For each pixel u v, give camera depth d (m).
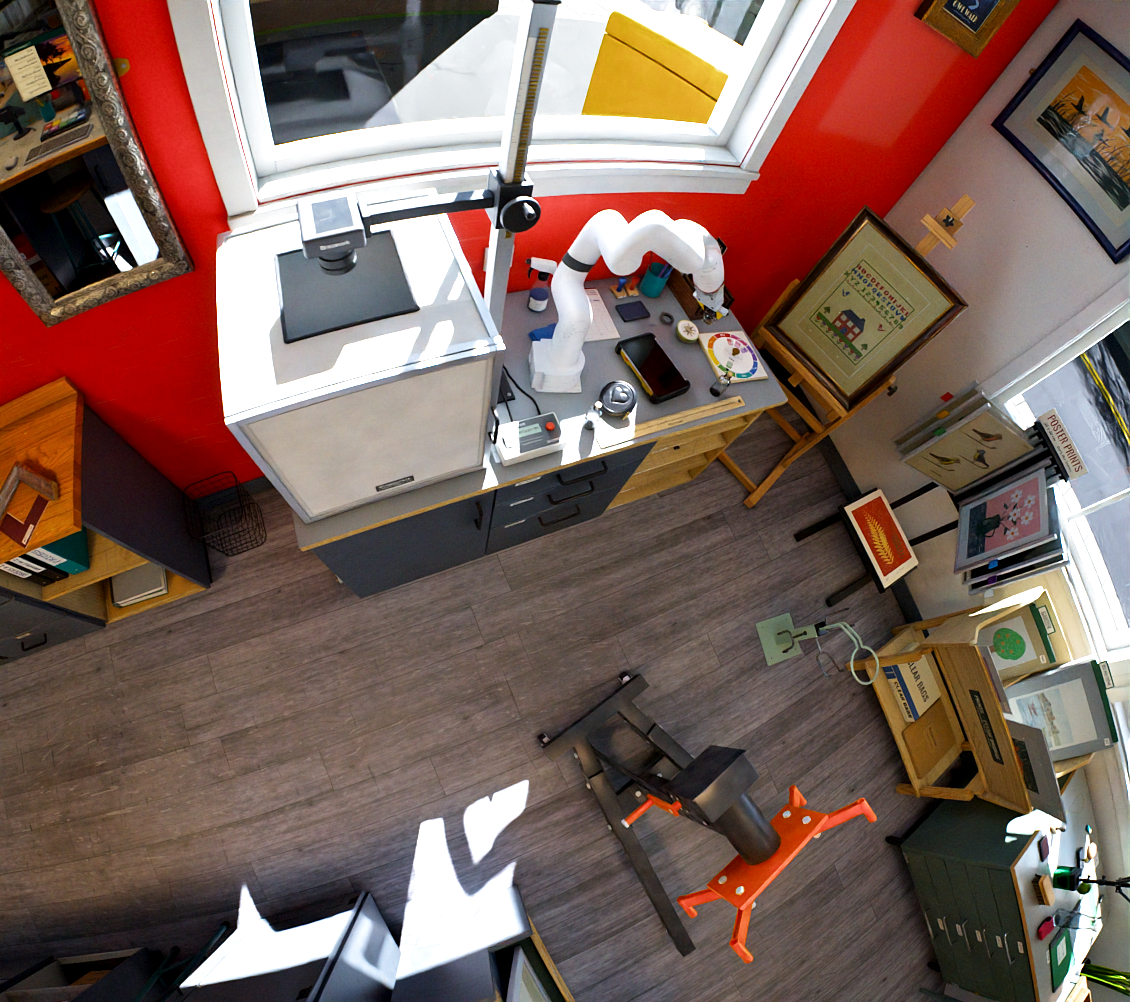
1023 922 1.073
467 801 1.585
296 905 1.292
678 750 1.675
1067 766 1.291
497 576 1.914
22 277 0.572
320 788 1.478
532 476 1.237
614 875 1.586
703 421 1.406
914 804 1.929
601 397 1.322
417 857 1.469
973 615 1.656
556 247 1.328
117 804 1.226
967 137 1.243
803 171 1.336
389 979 1.048
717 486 2.302
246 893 1.257
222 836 1.314
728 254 1.656
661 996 1.418
